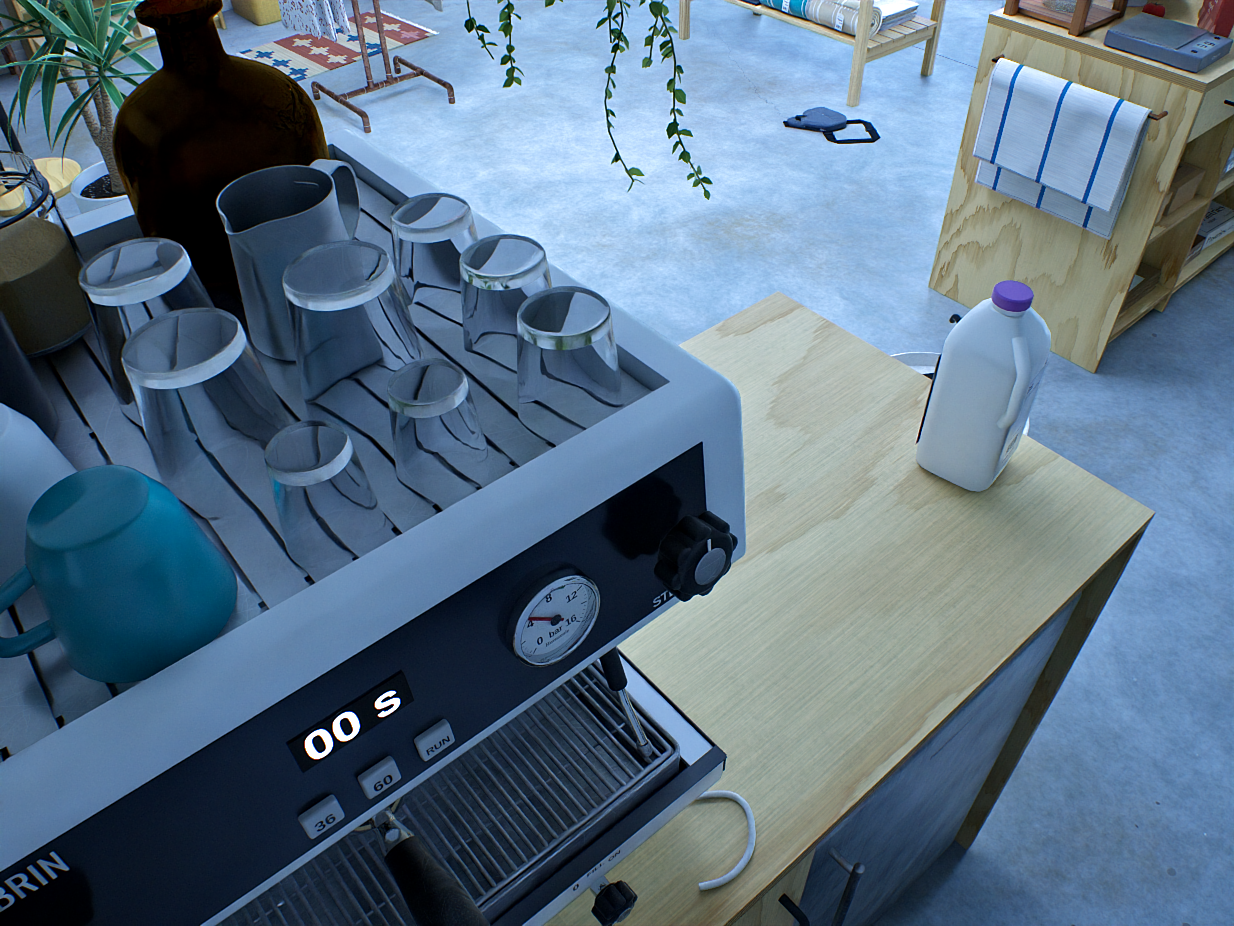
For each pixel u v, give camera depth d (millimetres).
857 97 4195
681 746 787
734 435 532
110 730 372
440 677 462
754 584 1085
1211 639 2133
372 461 502
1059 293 2798
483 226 647
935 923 1705
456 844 755
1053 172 2558
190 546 405
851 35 4162
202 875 417
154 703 381
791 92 4346
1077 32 2417
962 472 1167
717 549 507
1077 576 1081
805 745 938
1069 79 2469
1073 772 1911
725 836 872
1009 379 1051
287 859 448
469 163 3898
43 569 373
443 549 439
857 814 1038
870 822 1113
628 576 525
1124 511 1152
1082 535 1126
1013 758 1562
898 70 4518
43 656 415
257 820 424
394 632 429
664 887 840
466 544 443
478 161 3909
